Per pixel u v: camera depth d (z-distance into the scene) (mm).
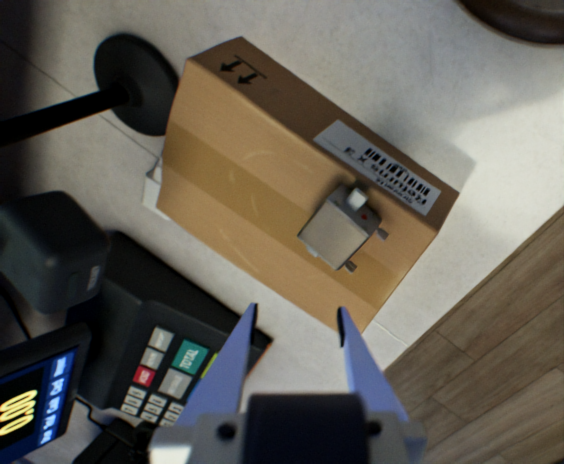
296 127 396
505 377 1851
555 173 422
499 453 2119
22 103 555
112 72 473
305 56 428
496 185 444
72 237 325
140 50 457
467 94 406
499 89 396
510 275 1587
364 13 394
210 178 435
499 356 1800
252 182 424
